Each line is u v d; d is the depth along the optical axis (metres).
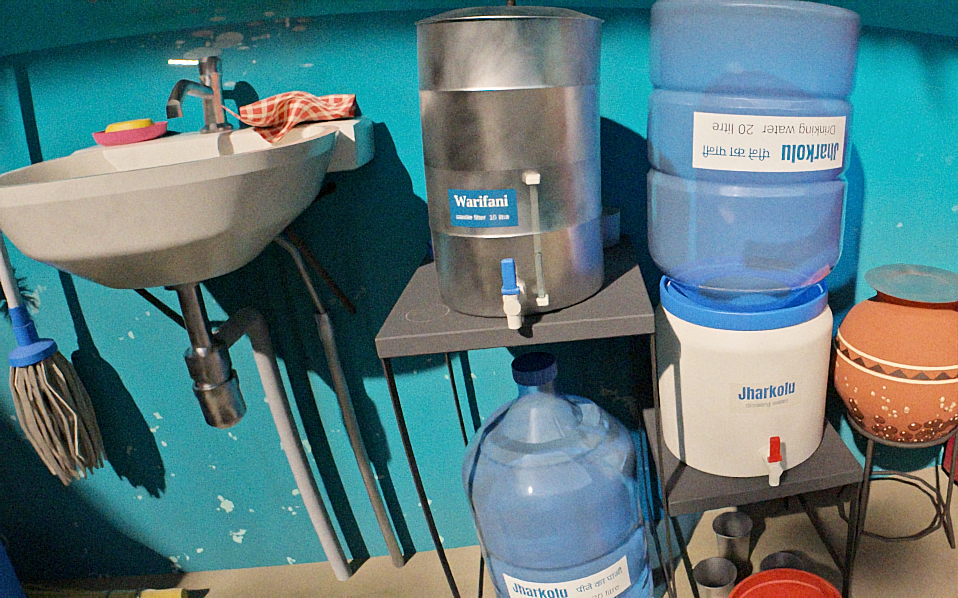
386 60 0.729
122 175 0.376
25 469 0.578
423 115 0.571
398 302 0.648
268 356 0.735
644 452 1.155
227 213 0.472
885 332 0.983
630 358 1.076
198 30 0.576
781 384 0.831
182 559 0.776
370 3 0.689
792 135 0.704
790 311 0.810
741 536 1.083
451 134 0.560
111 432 0.659
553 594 0.802
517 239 0.618
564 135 0.620
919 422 0.992
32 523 0.600
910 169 1.180
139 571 0.734
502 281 0.626
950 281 1.063
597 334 0.677
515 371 0.781
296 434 0.796
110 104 0.537
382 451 0.919
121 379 0.651
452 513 1.018
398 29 0.721
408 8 0.717
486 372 0.965
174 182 0.412
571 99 0.615
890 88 1.100
